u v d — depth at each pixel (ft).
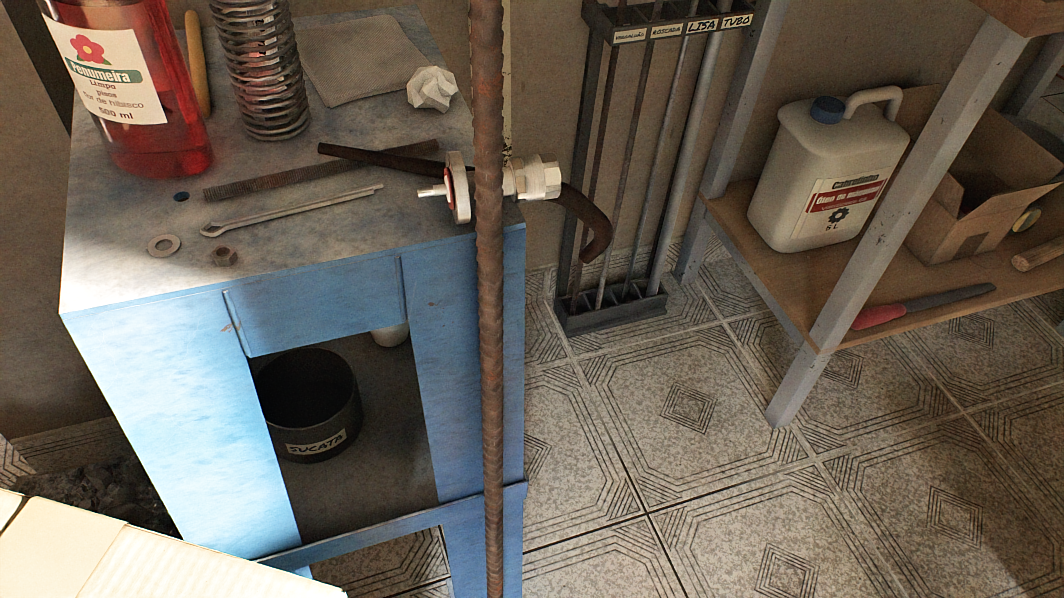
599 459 4.178
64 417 3.704
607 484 4.078
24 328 3.219
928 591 3.788
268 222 1.633
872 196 4.071
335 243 1.602
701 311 4.965
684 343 4.773
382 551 3.757
